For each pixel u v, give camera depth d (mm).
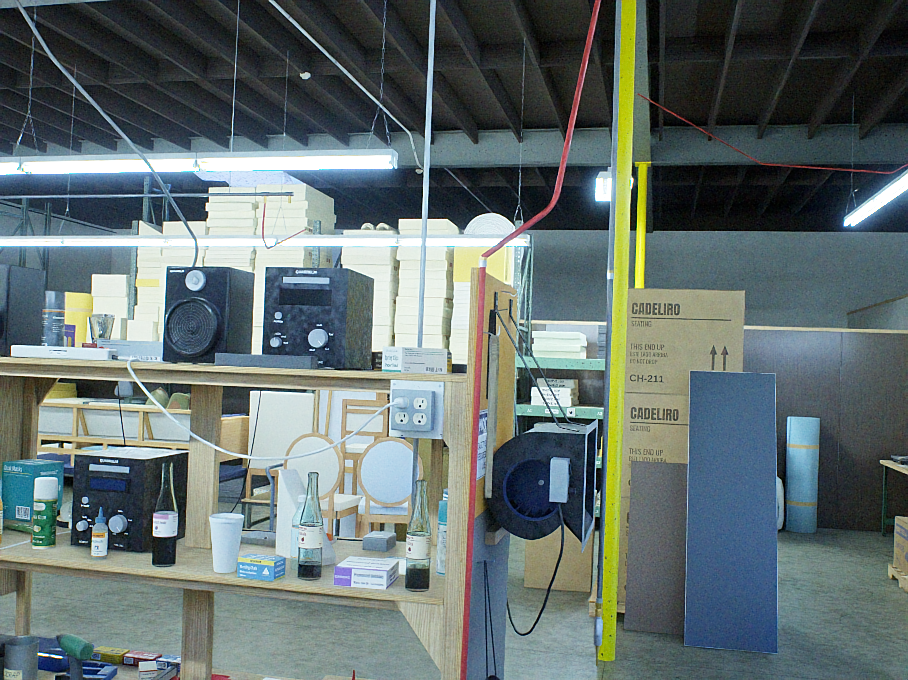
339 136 12114
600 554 2561
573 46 8892
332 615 6495
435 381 2283
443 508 2511
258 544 2823
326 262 11843
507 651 5820
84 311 11868
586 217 17620
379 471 7131
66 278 18438
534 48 8571
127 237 9022
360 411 7965
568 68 9724
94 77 9776
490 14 8305
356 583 2344
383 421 7917
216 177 14132
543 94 10690
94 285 11706
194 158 5311
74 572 2540
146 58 9681
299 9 7645
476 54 8905
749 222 16943
